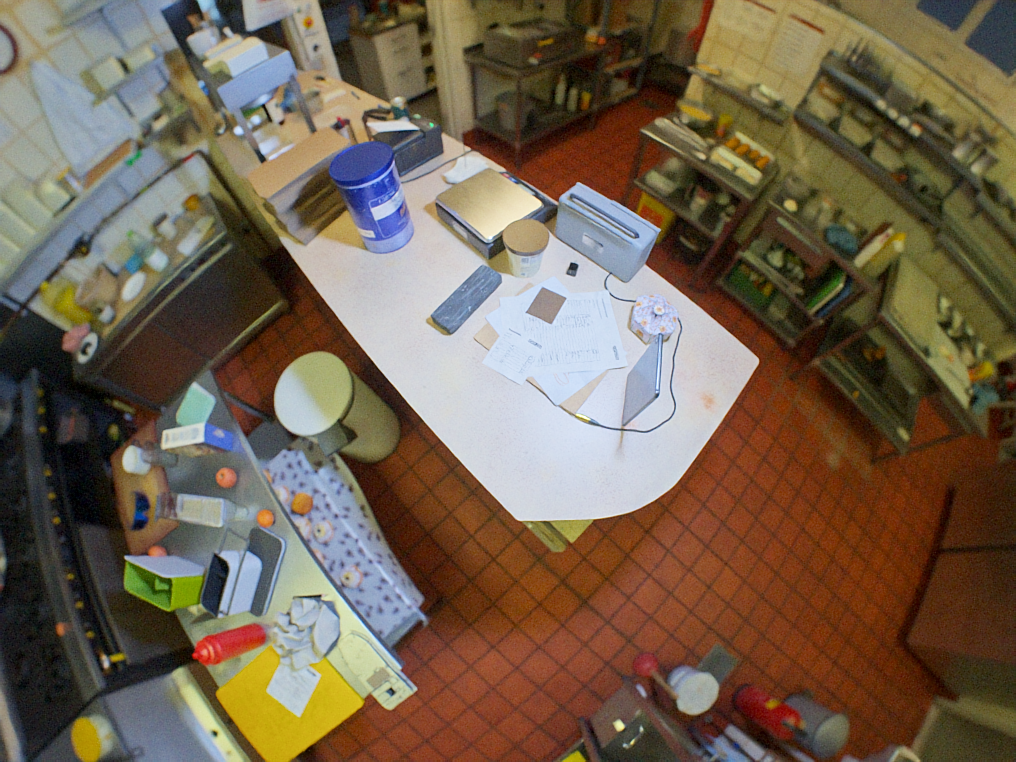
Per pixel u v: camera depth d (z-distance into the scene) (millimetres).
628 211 841
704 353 852
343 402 1286
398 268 940
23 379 1092
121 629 804
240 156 1217
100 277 1241
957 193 1004
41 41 502
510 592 1610
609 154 2984
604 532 1739
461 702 1358
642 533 1734
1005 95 1201
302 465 1434
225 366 2068
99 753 428
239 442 1000
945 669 996
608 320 881
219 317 1757
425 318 876
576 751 1112
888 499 1739
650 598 1592
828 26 1014
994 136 706
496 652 1479
